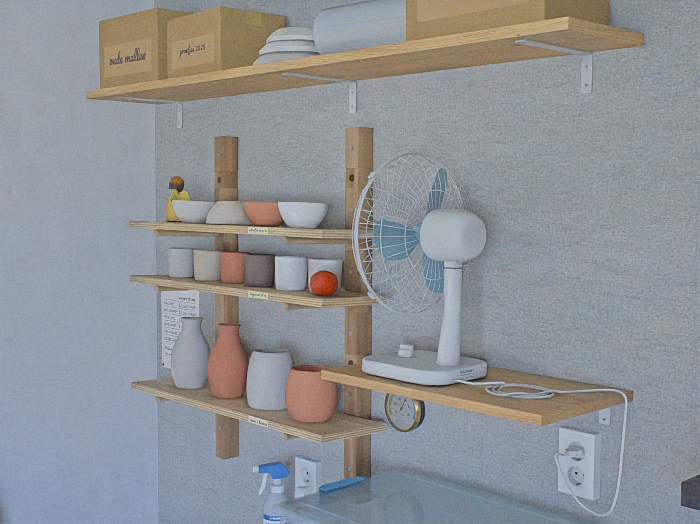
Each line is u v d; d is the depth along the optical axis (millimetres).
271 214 2300
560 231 1913
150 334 3019
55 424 2812
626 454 1826
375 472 2333
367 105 2297
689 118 1704
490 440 2067
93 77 2835
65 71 2773
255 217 2310
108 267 2904
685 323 1727
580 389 1816
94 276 2873
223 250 2663
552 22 1611
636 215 1789
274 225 2327
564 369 1920
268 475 2644
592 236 1860
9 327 2699
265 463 2652
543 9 1647
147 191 2983
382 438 2310
